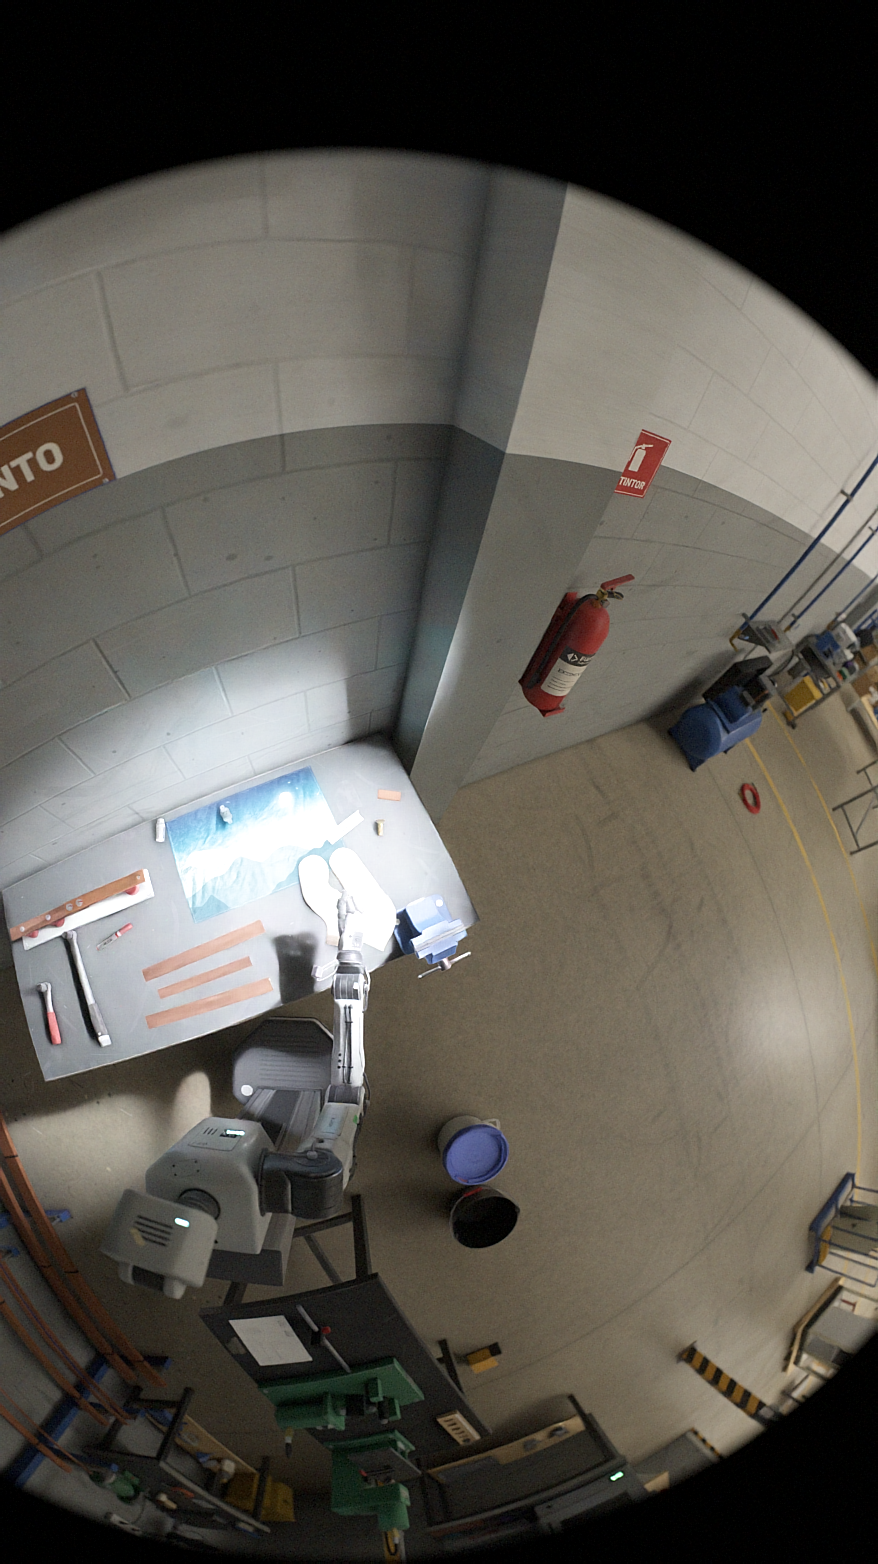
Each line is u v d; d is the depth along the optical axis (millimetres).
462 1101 1796
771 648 1400
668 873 2150
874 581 1139
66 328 127
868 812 2226
